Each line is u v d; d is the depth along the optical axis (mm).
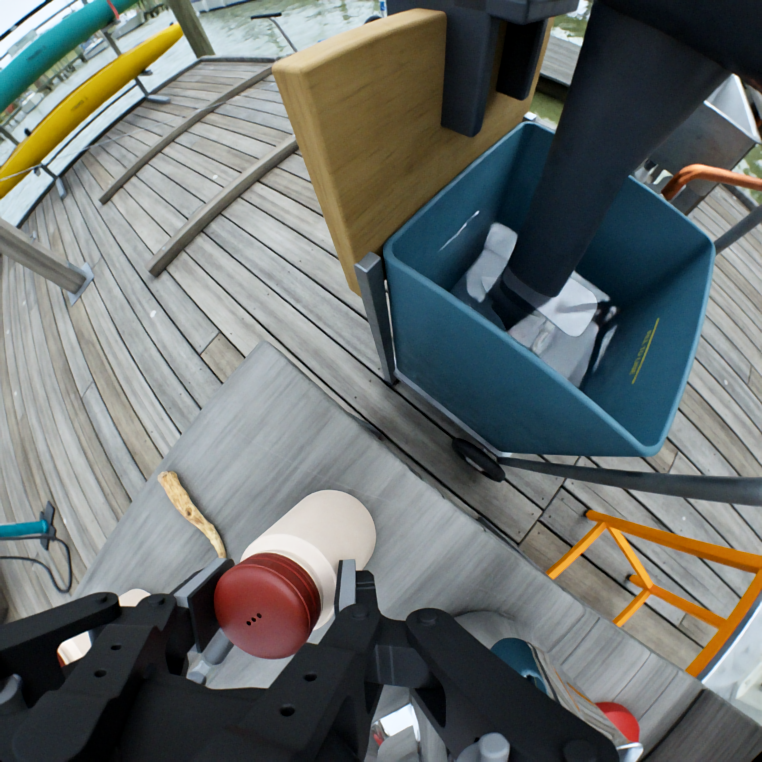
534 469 549
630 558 643
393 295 428
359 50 145
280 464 195
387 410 995
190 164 1589
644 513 780
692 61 89
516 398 405
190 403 1080
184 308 1219
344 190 246
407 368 766
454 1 144
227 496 192
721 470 757
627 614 586
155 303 1253
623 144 192
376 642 57
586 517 813
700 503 742
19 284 1617
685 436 827
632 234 440
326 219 297
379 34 144
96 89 1487
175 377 1123
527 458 898
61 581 884
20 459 1111
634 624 656
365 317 1104
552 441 428
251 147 1539
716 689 137
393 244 358
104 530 954
